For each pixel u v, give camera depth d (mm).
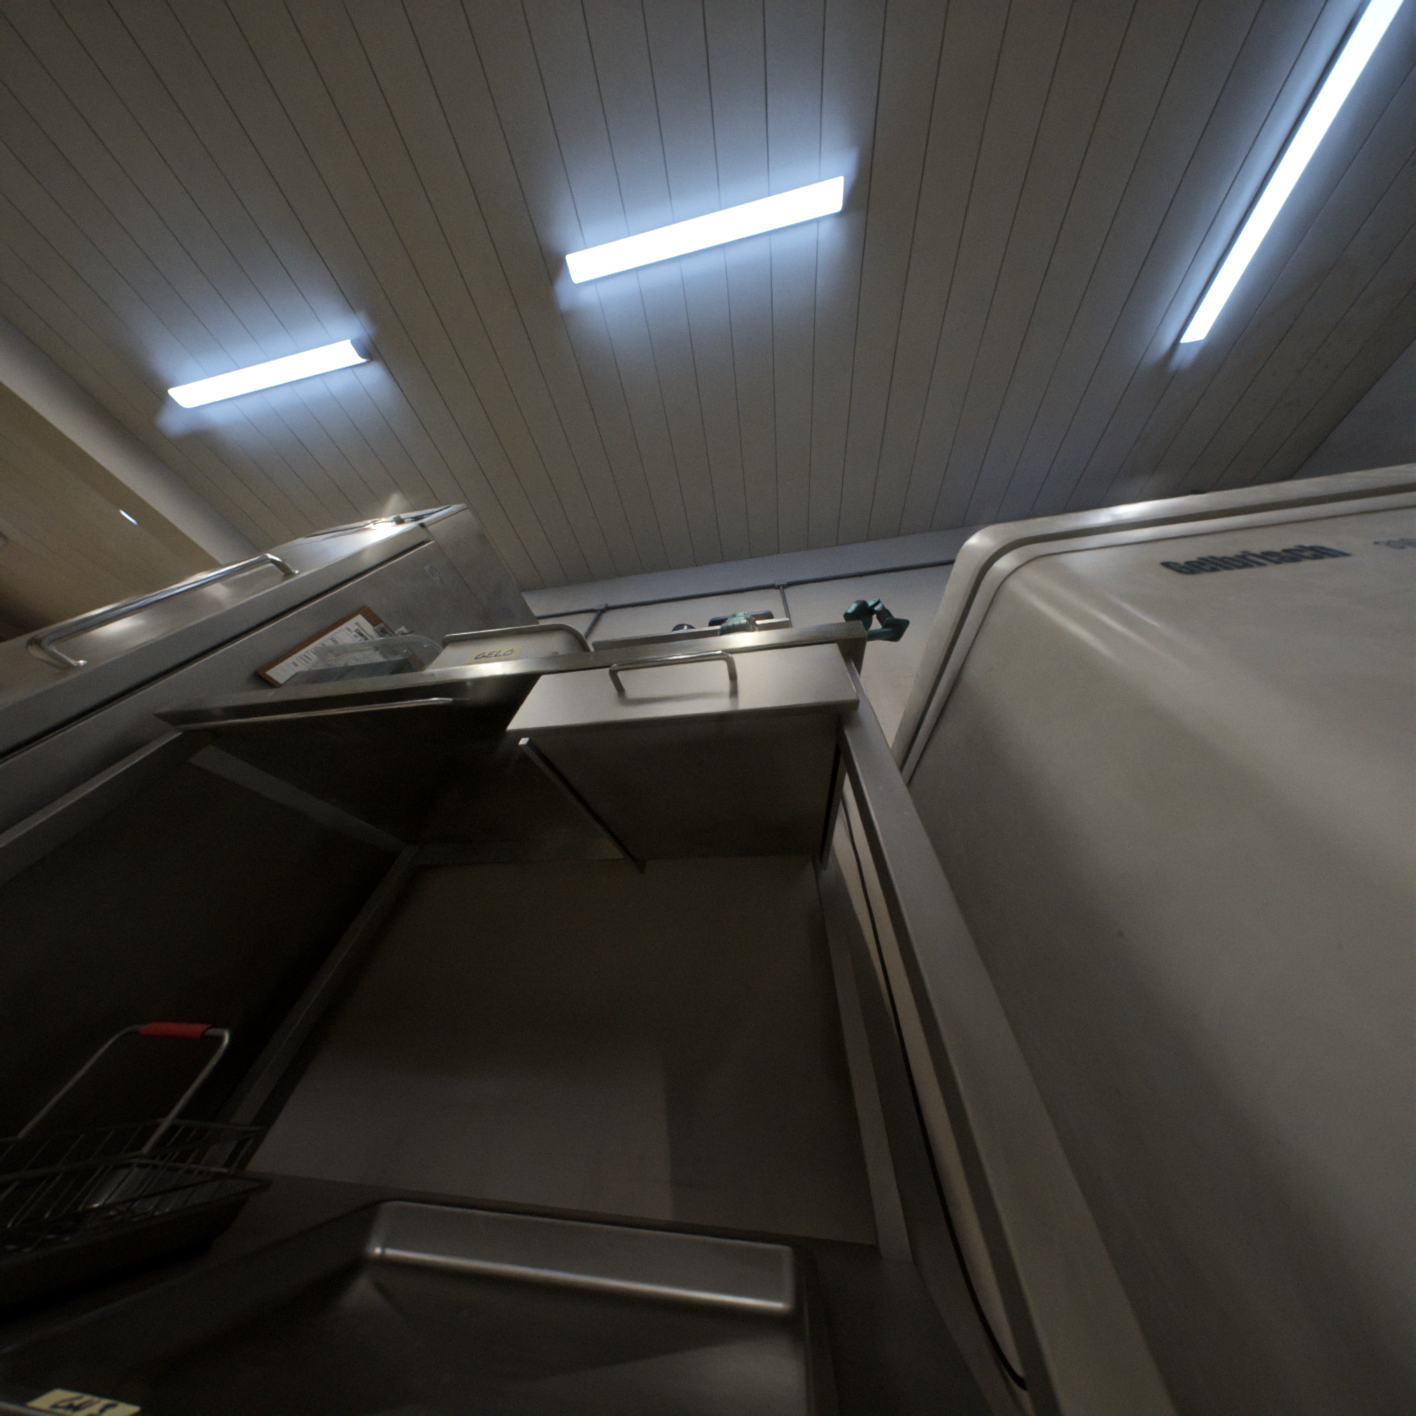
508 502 2157
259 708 570
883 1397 255
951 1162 507
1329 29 1094
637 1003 700
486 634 690
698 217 1381
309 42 1156
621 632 1874
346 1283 341
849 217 1371
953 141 1248
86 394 1829
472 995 755
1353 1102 147
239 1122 613
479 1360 269
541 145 1278
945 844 480
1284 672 180
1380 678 169
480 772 695
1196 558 268
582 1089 622
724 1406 243
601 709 411
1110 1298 134
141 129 1279
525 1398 243
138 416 1899
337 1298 322
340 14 1122
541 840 930
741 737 418
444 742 624
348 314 1600
